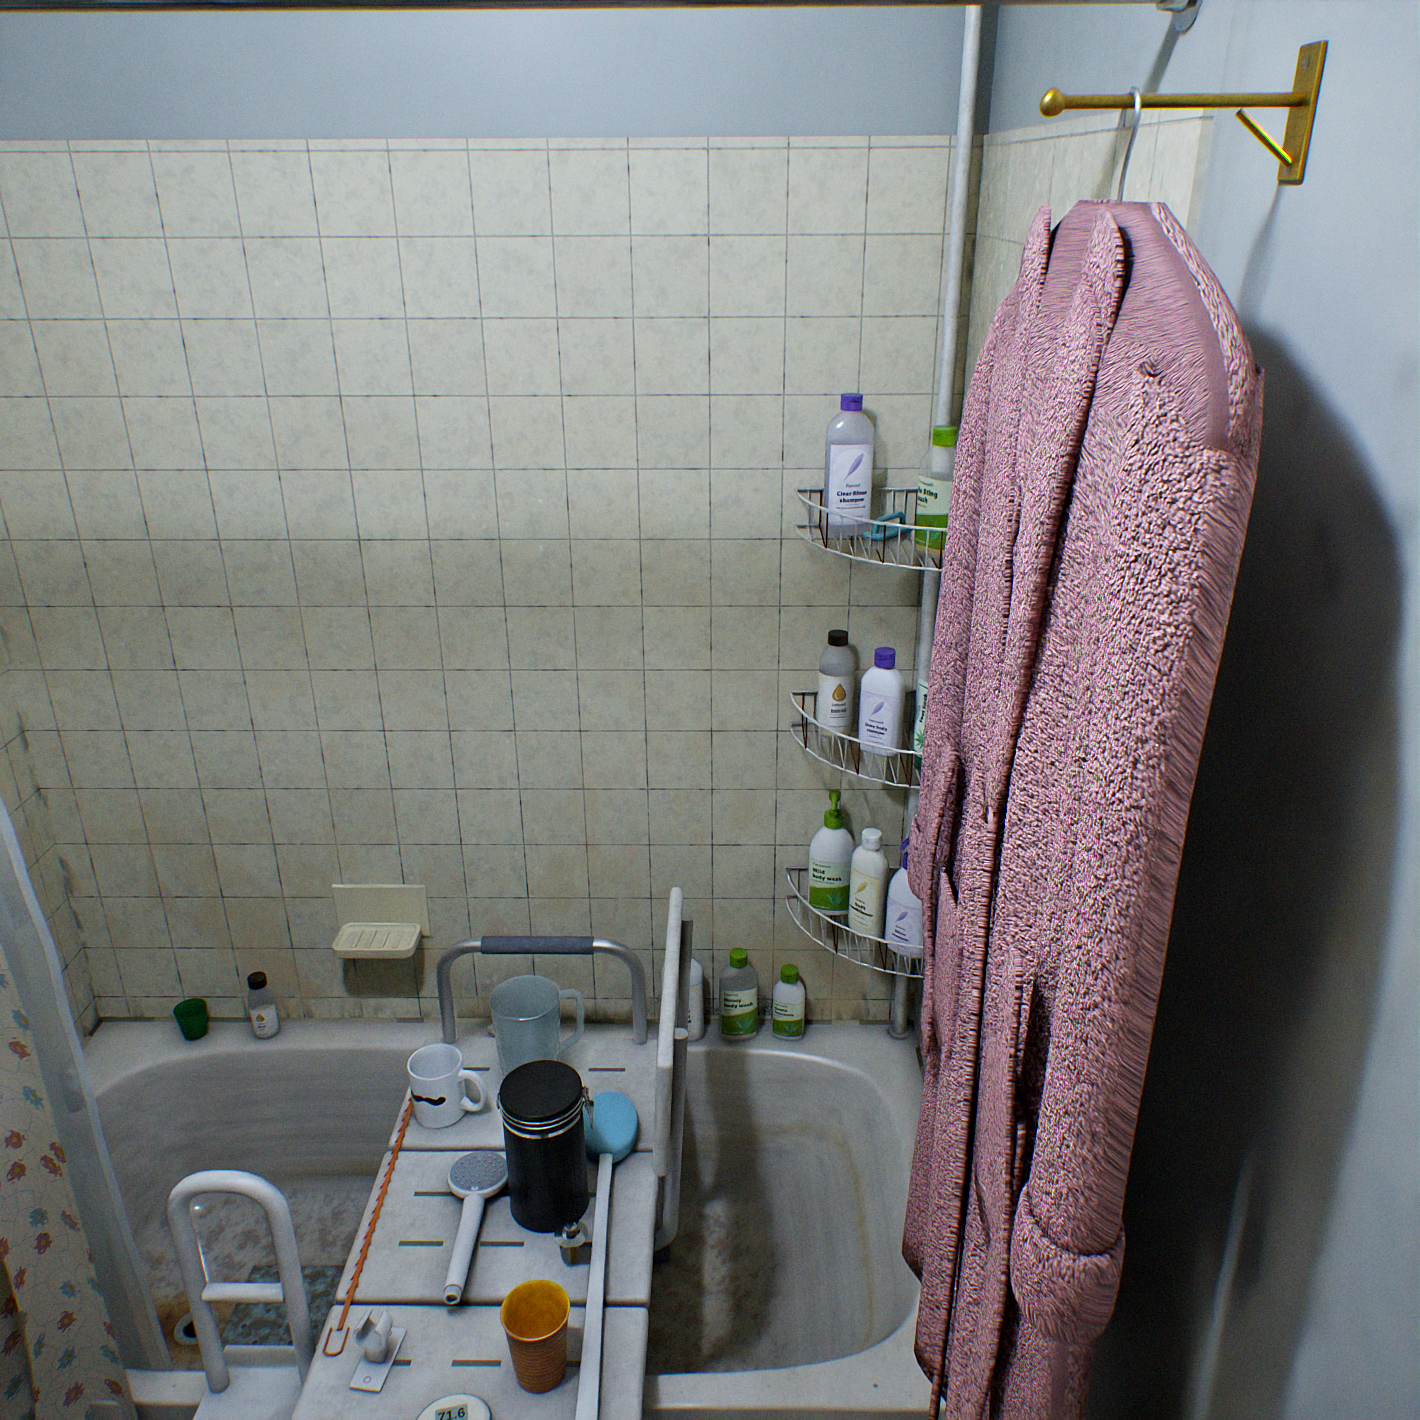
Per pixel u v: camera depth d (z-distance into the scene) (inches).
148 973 85.21
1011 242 56.33
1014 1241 30.28
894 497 70.39
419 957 84.33
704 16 60.73
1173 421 23.16
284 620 74.09
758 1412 59.35
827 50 61.27
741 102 62.30
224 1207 86.14
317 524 71.55
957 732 43.83
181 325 66.97
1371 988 25.37
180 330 67.08
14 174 63.92
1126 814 24.33
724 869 81.02
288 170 63.64
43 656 75.30
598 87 62.10
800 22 60.78
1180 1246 36.08
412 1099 71.24
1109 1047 26.24
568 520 71.23
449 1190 66.82
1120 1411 41.62
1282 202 29.48
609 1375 56.46
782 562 72.11
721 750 77.34
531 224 64.56
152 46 61.64
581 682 75.52
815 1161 82.04
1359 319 25.88
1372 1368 25.36
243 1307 78.94
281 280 65.91
